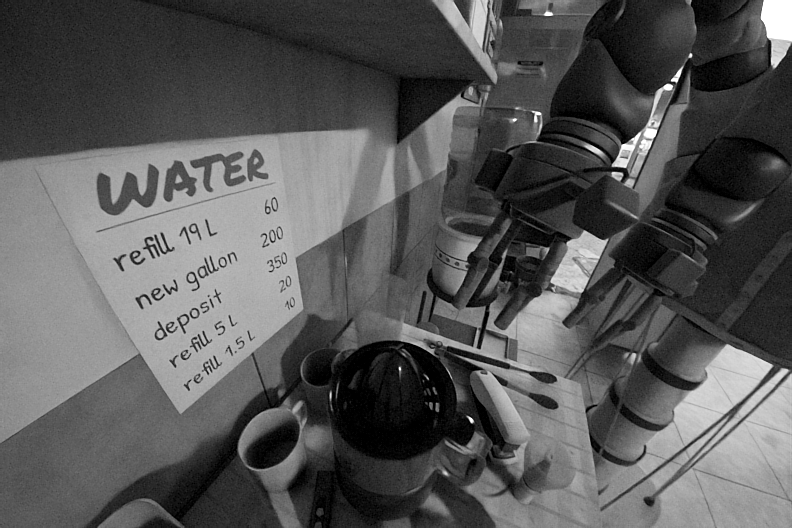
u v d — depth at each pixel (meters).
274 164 0.328
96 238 0.189
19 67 0.134
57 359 0.185
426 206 1.039
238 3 0.185
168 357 0.263
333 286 0.544
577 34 1.512
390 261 0.818
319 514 0.316
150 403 0.259
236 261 0.312
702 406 1.268
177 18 0.200
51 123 0.154
